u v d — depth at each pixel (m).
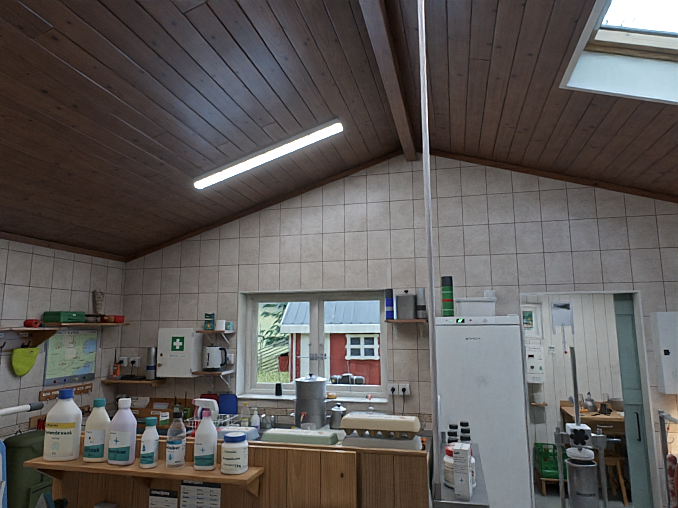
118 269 4.598
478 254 3.880
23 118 2.355
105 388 4.362
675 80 2.398
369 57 2.736
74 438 1.847
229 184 3.807
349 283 4.112
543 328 5.511
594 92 2.512
